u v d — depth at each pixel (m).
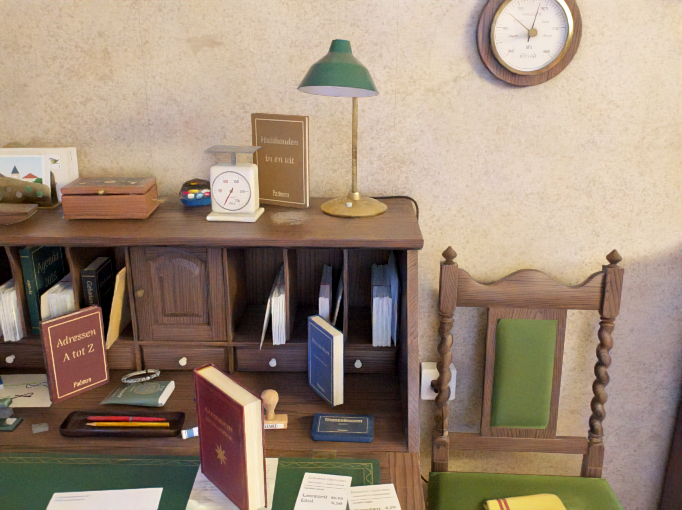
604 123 1.383
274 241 1.141
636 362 1.561
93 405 1.229
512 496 1.400
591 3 1.307
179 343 1.325
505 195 1.438
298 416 1.195
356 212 1.264
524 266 1.490
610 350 1.553
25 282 1.318
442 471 1.511
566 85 1.360
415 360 1.126
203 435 1.001
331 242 1.139
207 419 0.978
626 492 1.681
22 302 1.322
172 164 1.434
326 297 1.283
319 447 1.106
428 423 1.629
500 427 1.488
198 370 0.983
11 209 1.215
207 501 0.976
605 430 1.624
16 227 1.196
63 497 0.983
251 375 1.338
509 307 1.422
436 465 1.506
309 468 1.052
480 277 1.501
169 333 1.320
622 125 1.383
